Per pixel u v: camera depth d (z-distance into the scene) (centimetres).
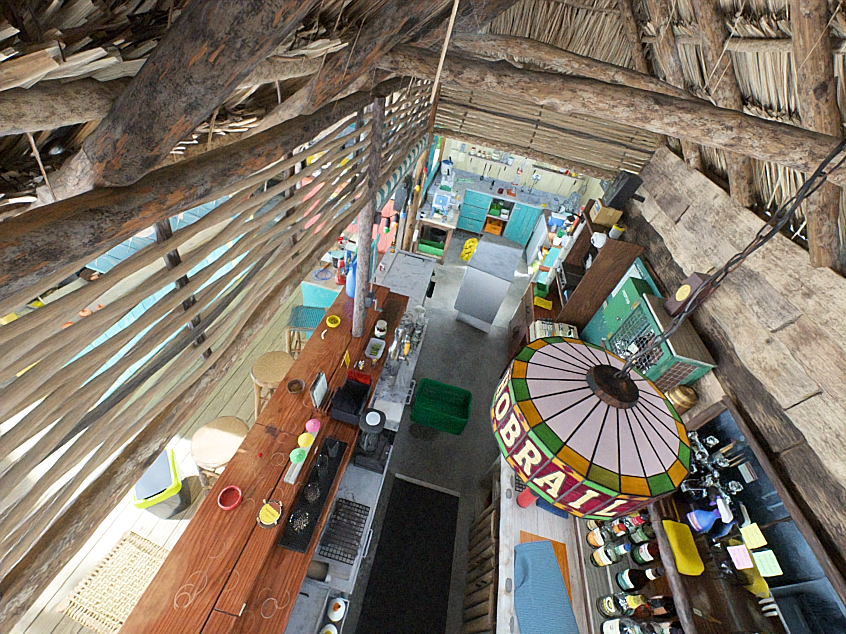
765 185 183.9
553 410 69.5
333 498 172.9
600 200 321.9
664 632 142.7
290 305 427.8
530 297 393.5
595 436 65.7
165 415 73.1
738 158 178.6
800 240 166.9
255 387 261.6
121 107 40.0
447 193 488.3
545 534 195.0
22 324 42.5
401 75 189.2
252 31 30.8
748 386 159.5
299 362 227.3
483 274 404.8
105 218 46.6
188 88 35.6
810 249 141.9
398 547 256.0
